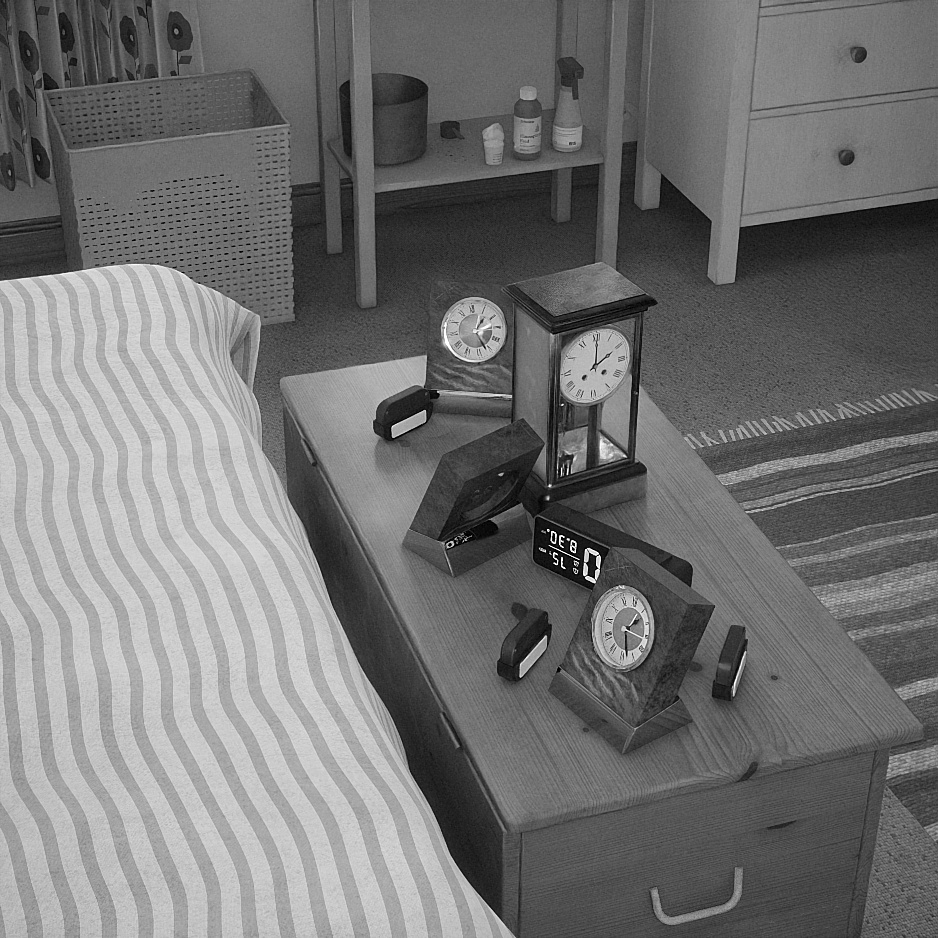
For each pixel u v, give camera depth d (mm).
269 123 3764
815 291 3944
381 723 1918
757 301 3904
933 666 2876
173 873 1663
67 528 2122
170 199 3600
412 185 3773
